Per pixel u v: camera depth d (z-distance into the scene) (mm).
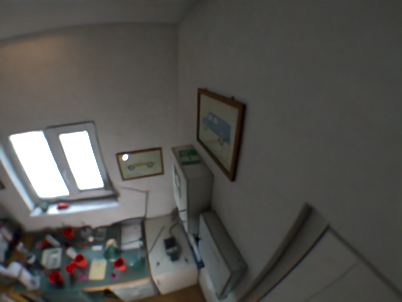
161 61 1126
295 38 268
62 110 997
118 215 1577
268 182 414
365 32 149
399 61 119
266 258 433
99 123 1146
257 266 481
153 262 1265
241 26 417
